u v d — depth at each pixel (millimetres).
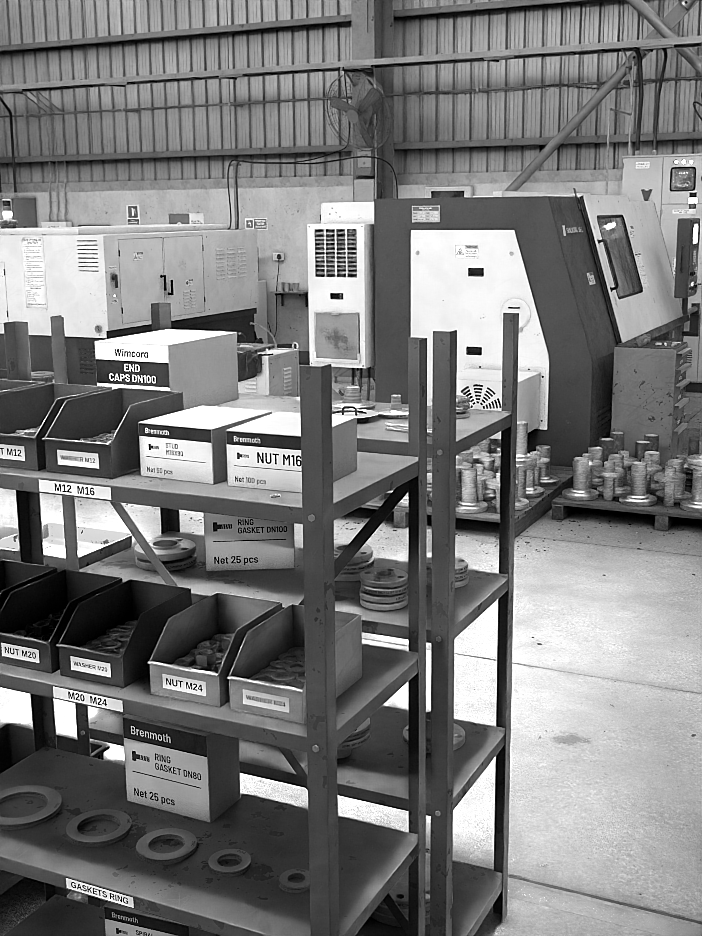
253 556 2884
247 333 11438
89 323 9456
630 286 10497
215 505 1966
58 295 9538
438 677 2479
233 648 2120
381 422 2628
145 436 2099
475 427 2556
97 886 2262
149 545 2744
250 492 1992
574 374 7596
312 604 1916
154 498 2019
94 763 2759
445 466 2377
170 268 10093
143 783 2548
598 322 7857
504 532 2821
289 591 2729
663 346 7697
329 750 1970
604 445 7389
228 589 2748
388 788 2624
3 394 2285
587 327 7601
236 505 1948
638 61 11000
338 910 2058
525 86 11922
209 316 10746
